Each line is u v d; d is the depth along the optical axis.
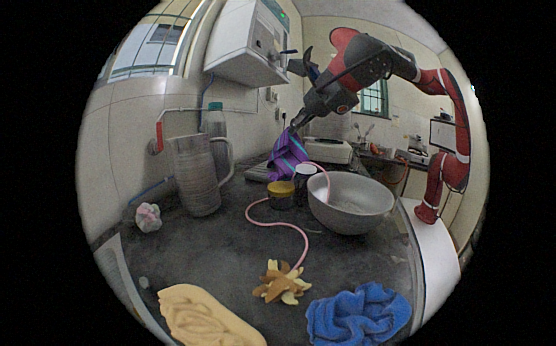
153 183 0.246
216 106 0.325
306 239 0.194
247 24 0.198
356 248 0.169
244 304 0.090
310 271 0.141
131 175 0.171
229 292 0.102
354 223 0.153
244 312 0.079
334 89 0.195
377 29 0.629
